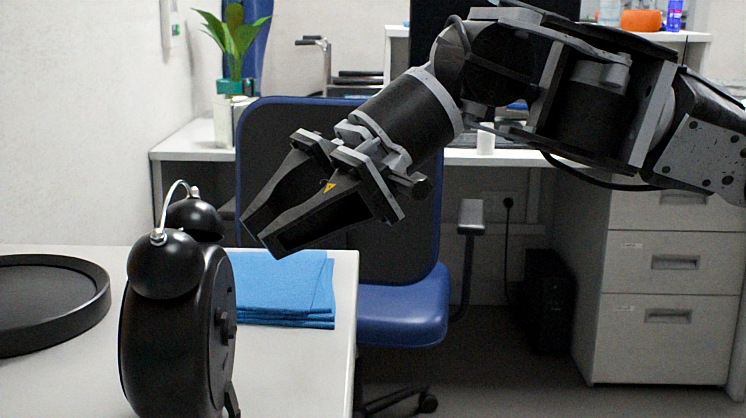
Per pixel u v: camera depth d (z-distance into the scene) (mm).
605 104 500
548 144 511
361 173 434
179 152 2061
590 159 500
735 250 2208
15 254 709
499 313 2881
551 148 507
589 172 2384
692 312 2263
